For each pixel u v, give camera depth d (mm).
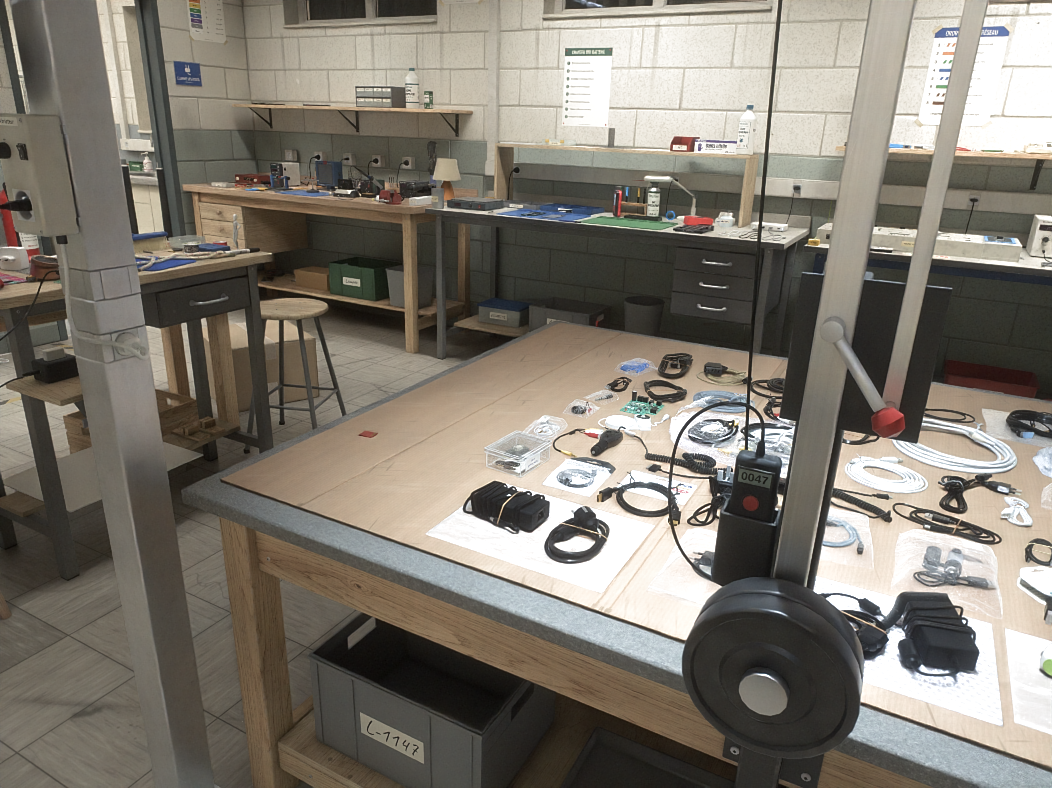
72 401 1226
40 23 1015
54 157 1052
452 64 4689
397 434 1581
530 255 4815
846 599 1065
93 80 1078
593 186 4474
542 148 4265
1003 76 3381
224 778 1640
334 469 1414
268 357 3654
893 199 3684
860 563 1163
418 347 4692
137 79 6157
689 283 3674
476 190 4844
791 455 590
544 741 1555
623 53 4164
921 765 807
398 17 4938
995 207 3492
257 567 1391
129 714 1805
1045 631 1016
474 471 1425
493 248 4862
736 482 624
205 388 3030
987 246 3105
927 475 1472
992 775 791
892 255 3180
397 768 1430
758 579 591
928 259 489
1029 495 1404
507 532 1217
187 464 3095
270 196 4814
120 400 1212
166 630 1383
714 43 3924
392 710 1386
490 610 1051
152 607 1345
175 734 1450
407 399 1780
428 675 1720
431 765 1377
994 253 3100
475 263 5035
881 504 1350
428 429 1612
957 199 3555
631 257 4490
